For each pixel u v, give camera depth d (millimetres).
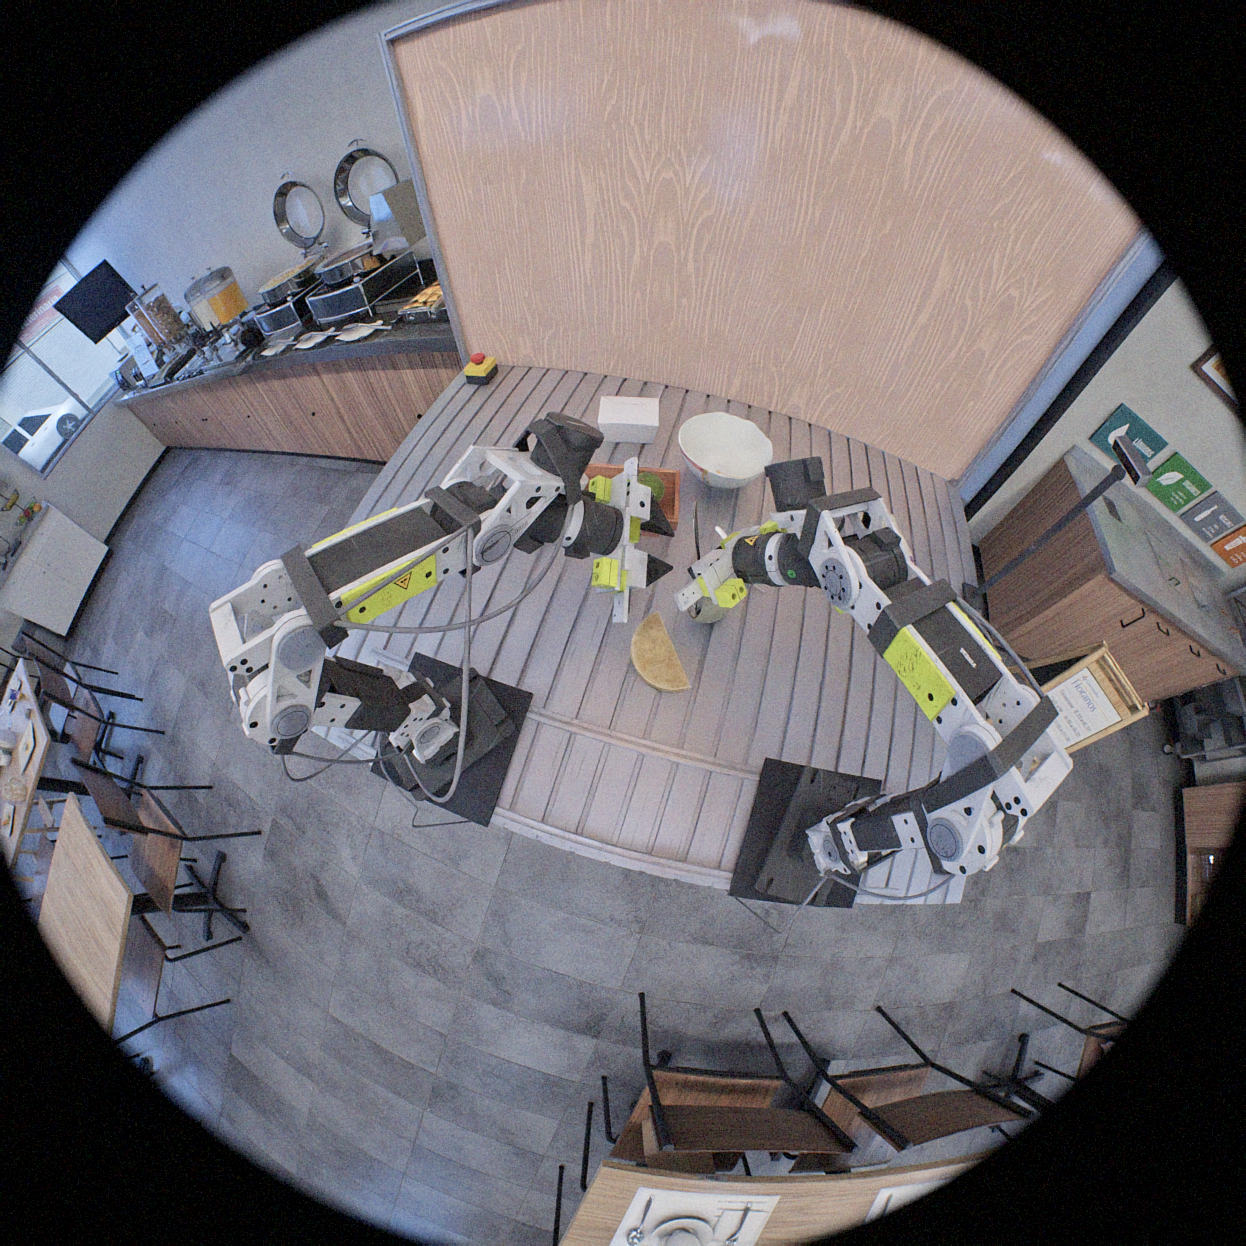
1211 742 918
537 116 390
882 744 632
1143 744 1234
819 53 195
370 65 435
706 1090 621
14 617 1169
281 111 502
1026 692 197
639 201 553
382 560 291
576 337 929
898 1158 532
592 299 812
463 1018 1024
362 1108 727
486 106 366
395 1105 765
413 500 858
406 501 858
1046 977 813
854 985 1033
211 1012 797
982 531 1675
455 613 758
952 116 195
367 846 1316
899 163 307
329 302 1063
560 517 426
